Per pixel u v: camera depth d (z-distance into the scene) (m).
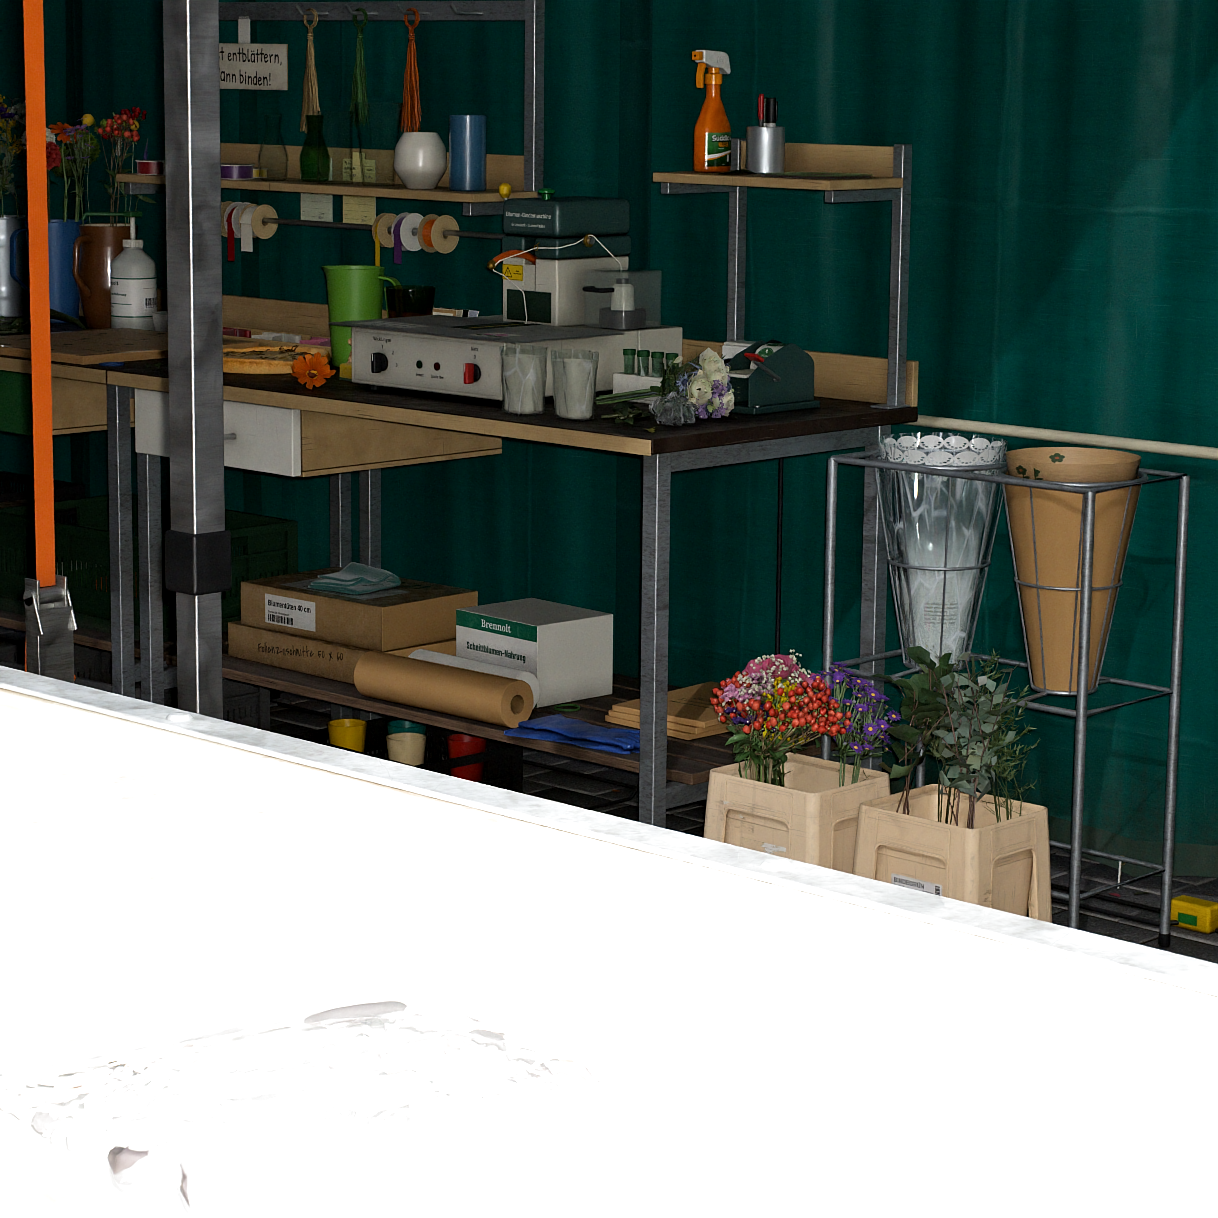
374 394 5.756
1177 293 5.509
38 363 3.276
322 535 7.228
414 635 6.090
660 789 5.308
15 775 0.821
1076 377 5.637
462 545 6.867
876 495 5.643
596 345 5.711
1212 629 5.541
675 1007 0.627
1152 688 5.329
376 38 6.884
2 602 6.814
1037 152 5.669
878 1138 0.552
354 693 5.977
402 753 6.290
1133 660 5.665
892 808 5.066
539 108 6.186
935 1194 0.525
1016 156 5.693
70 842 0.752
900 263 5.577
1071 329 5.631
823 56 5.996
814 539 6.167
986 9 5.689
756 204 6.141
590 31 6.420
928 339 5.916
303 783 0.815
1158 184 5.501
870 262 5.983
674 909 0.699
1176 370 5.525
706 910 0.698
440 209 6.788
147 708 0.894
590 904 0.702
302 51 7.059
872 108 5.941
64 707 0.906
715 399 5.385
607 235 5.903
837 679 5.122
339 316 6.222
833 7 5.973
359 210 6.580
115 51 7.508
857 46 5.959
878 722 5.128
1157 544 5.596
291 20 6.661
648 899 0.707
